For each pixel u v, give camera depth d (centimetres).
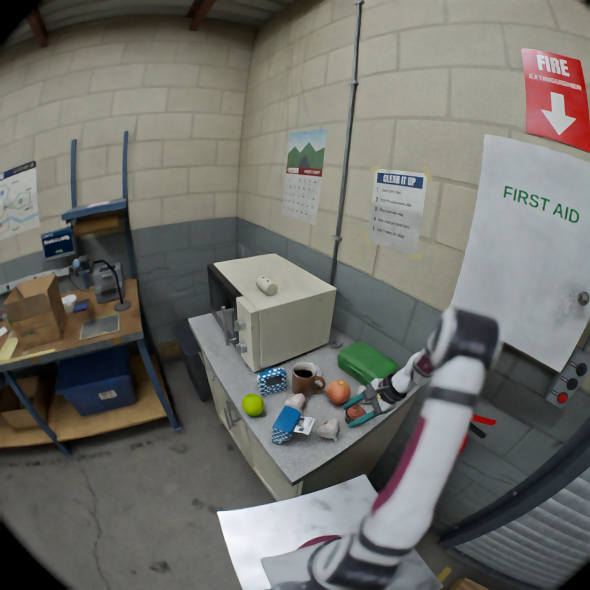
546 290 37.4
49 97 56.3
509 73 36.1
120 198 126.3
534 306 40.2
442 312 75.8
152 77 102.1
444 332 22.1
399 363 93.5
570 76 20.5
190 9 78.0
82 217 112.7
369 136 82.8
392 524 14.5
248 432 90.1
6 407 54.5
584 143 27.0
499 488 55.5
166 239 161.0
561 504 26.9
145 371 157.2
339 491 46.9
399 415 84.1
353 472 87.5
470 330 20.6
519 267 42.2
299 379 75.1
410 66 59.6
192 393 171.5
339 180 100.3
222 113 147.3
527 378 52.4
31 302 61.9
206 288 197.0
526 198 37.5
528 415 51.0
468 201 61.3
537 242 37.7
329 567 14.2
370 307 101.0
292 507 42.0
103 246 130.3
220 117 147.8
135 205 136.7
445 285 73.4
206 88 130.3
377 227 90.2
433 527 82.0
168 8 68.7
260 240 165.5
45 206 89.2
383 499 17.8
